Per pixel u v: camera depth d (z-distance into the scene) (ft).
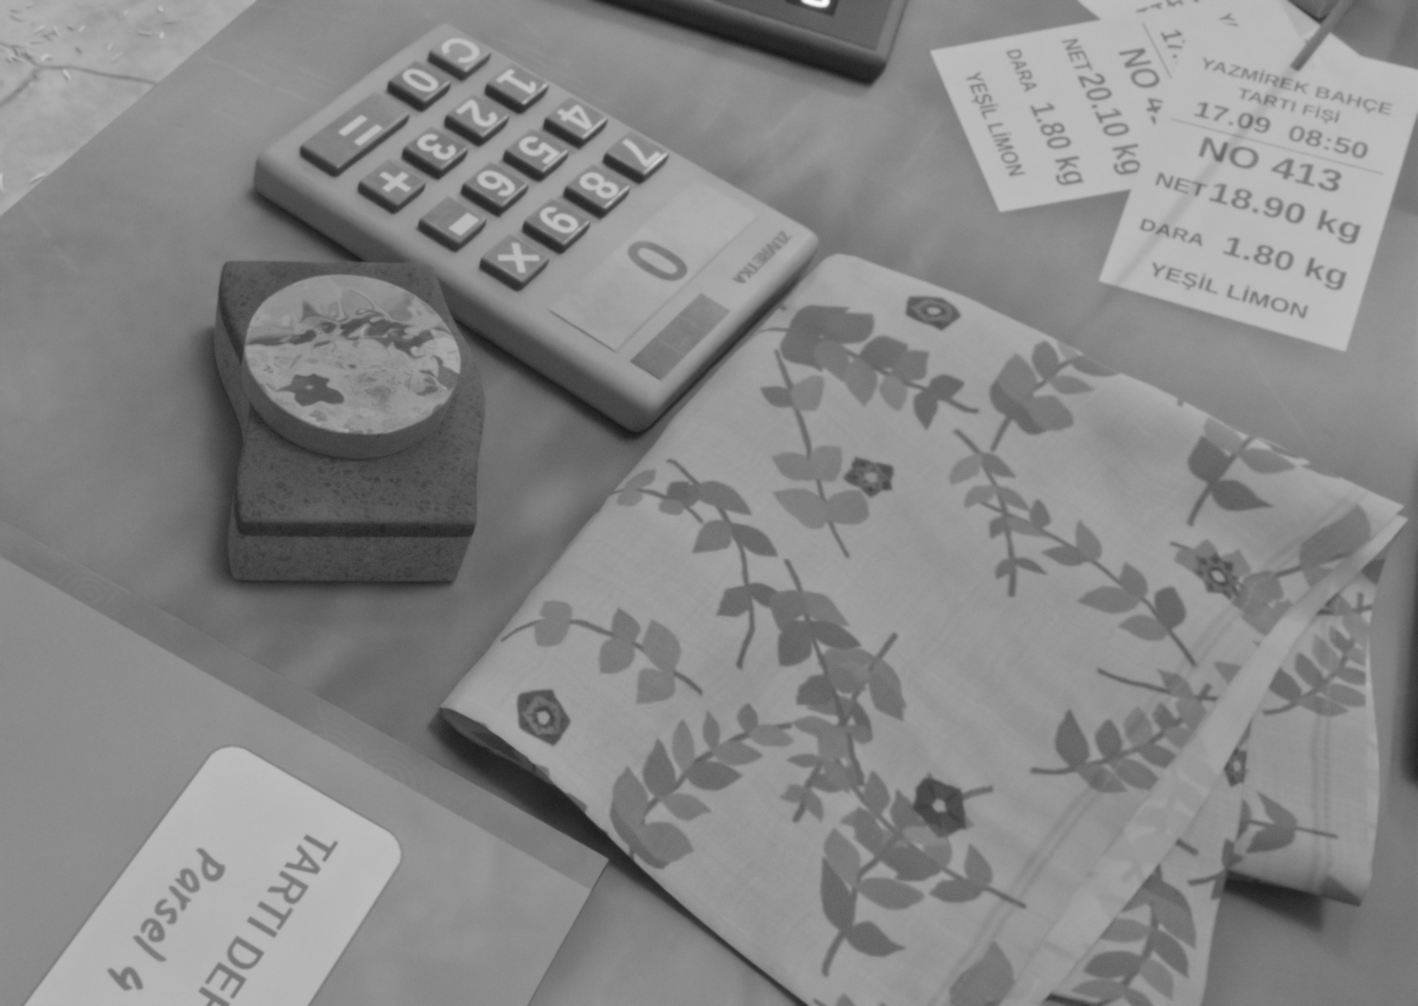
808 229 1.540
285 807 1.181
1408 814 1.293
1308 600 1.338
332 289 1.359
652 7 1.770
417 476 1.300
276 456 1.302
